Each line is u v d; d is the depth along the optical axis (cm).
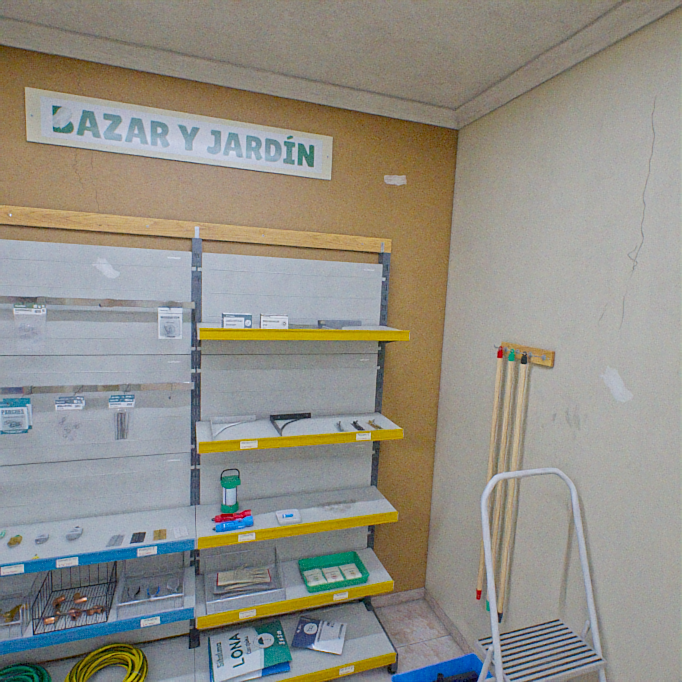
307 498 219.4
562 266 170.4
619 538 147.5
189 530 186.7
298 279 210.0
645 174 139.6
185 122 192.7
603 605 153.0
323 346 218.3
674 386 131.0
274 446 185.0
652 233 137.4
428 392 251.3
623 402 146.3
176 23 162.6
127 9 155.5
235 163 201.5
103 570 198.2
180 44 177.0
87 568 195.9
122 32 170.3
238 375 206.6
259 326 187.0
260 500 215.1
